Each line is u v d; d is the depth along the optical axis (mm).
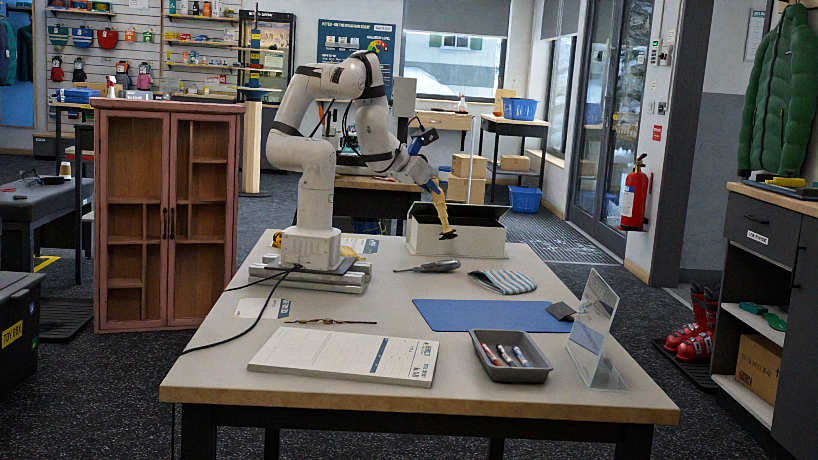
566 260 6003
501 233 2324
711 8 5088
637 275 5645
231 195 3852
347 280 1850
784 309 3266
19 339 3077
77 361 3395
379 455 2736
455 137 10170
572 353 1542
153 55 9812
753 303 3270
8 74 9064
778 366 3060
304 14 9829
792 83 3504
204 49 9827
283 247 1850
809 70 3463
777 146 3642
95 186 3627
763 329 3003
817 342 2605
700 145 5401
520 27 9974
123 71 9672
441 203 2222
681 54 5128
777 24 3731
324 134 3860
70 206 4667
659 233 5323
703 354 3869
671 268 5368
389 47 9930
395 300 1822
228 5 9752
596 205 6890
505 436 1340
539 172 9070
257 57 7869
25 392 3055
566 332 1666
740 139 3980
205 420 1301
